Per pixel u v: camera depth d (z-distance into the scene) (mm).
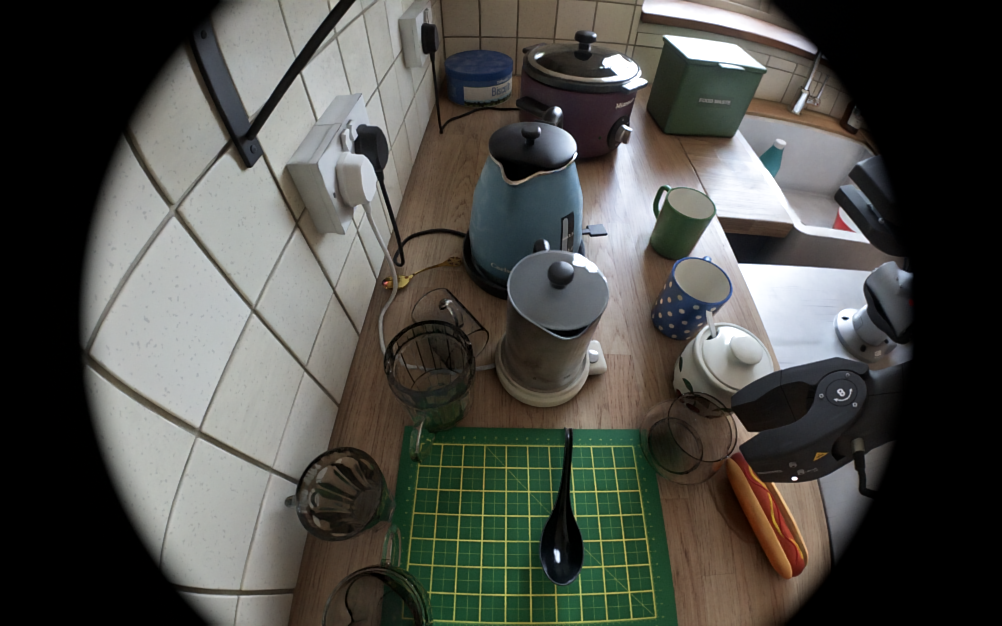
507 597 340
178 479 203
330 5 350
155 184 184
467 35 942
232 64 227
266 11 249
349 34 406
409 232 639
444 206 679
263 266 293
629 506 388
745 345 375
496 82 866
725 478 404
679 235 557
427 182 722
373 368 487
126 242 165
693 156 792
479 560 359
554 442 430
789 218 677
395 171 633
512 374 450
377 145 390
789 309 574
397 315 537
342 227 388
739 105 772
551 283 350
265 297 297
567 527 372
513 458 419
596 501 392
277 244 311
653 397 465
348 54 411
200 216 220
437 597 339
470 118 873
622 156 782
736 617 320
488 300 553
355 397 463
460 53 923
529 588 344
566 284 333
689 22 853
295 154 322
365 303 528
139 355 178
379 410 454
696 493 396
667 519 382
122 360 166
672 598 335
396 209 652
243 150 248
